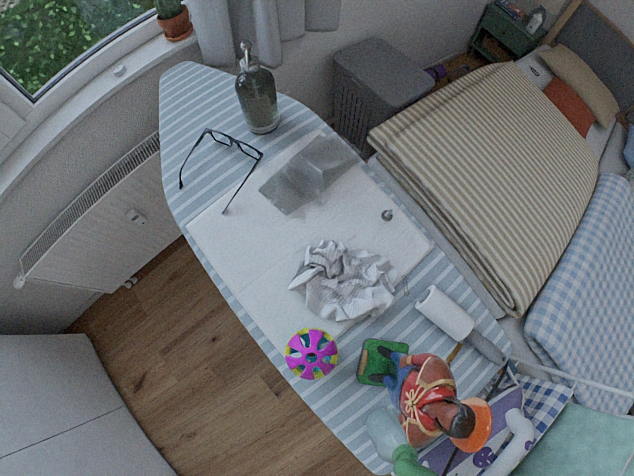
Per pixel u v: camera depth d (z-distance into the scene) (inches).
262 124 20.30
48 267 27.83
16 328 34.24
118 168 30.54
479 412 6.82
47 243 26.39
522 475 17.50
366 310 17.18
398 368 12.95
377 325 18.22
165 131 21.97
